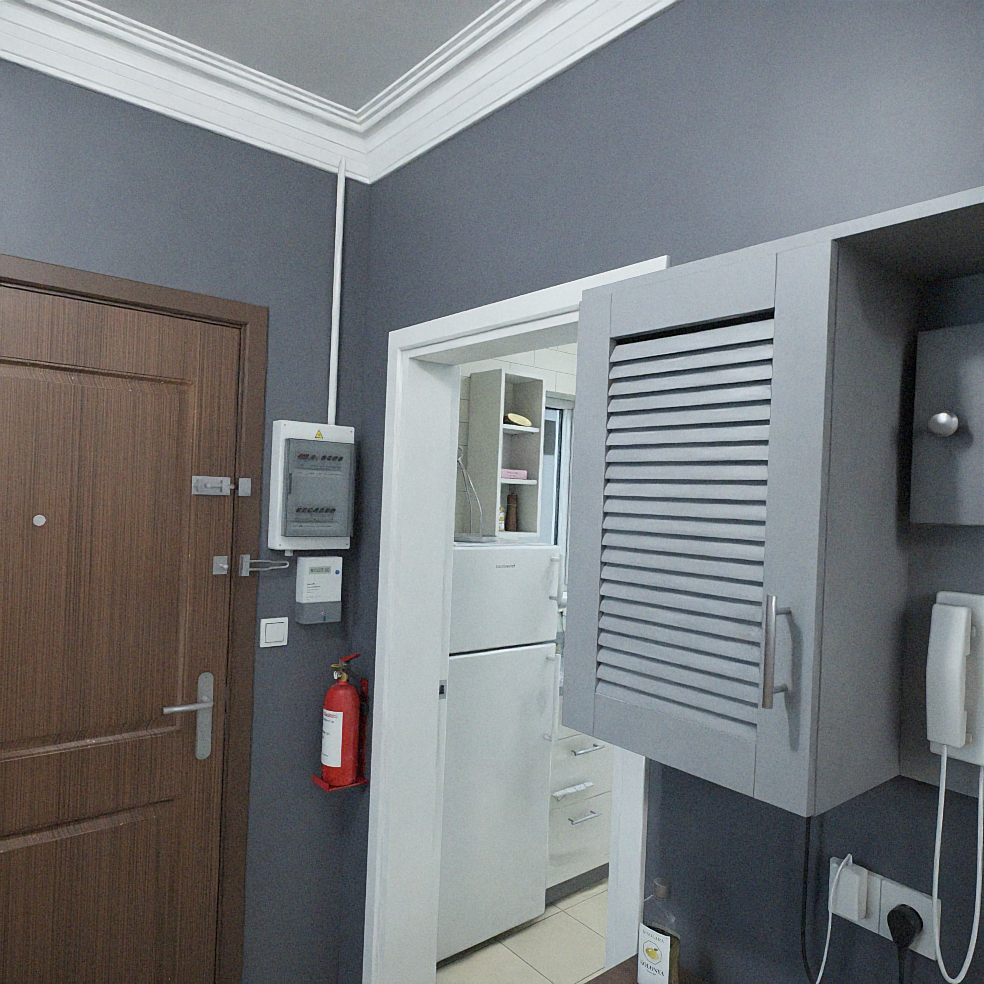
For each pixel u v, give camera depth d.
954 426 0.924
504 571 2.607
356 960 2.227
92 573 1.837
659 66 1.434
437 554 2.187
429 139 2.019
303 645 2.202
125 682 1.893
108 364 1.844
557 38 1.608
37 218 1.739
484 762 2.574
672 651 1.045
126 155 1.856
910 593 1.040
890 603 1.009
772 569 0.923
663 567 1.056
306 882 2.231
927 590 1.023
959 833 0.998
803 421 0.897
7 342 1.708
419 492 2.140
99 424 1.837
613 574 1.129
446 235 1.975
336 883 2.296
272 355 2.114
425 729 2.178
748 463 0.966
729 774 0.961
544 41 1.634
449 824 2.484
